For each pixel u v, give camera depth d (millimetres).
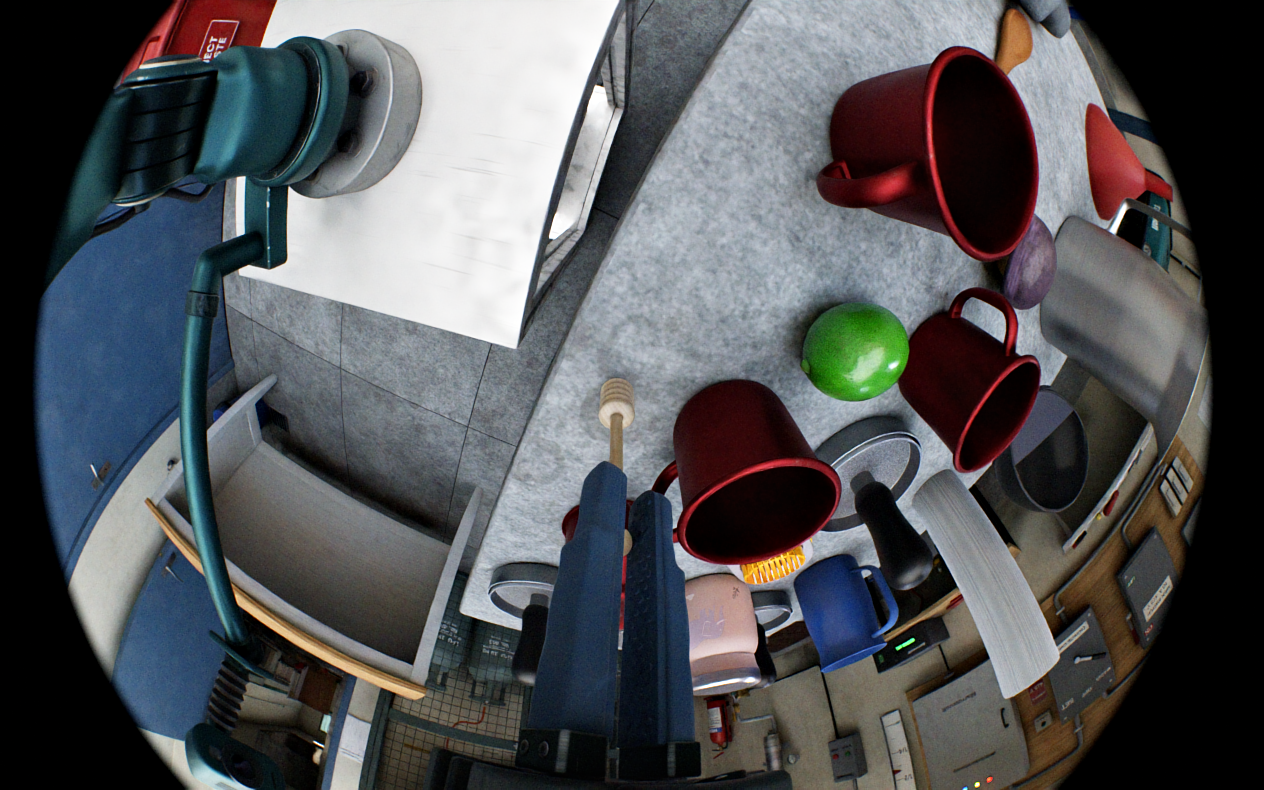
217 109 52
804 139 133
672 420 226
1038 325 174
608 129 636
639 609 101
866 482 231
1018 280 120
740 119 131
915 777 517
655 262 172
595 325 191
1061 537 577
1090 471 520
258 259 168
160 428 582
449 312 298
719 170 145
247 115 72
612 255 170
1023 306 130
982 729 393
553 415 224
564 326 1043
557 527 291
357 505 1265
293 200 220
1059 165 89
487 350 1084
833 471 144
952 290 169
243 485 913
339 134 155
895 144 86
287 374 1122
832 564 330
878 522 201
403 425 1260
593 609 81
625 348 198
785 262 169
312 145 129
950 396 149
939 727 587
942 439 165
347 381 1145
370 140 173
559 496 268
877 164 103
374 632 927
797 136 133
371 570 1107
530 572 315
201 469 126
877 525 201
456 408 1210
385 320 1014
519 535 300
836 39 98
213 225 662
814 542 318
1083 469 114
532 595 340
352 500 1264
